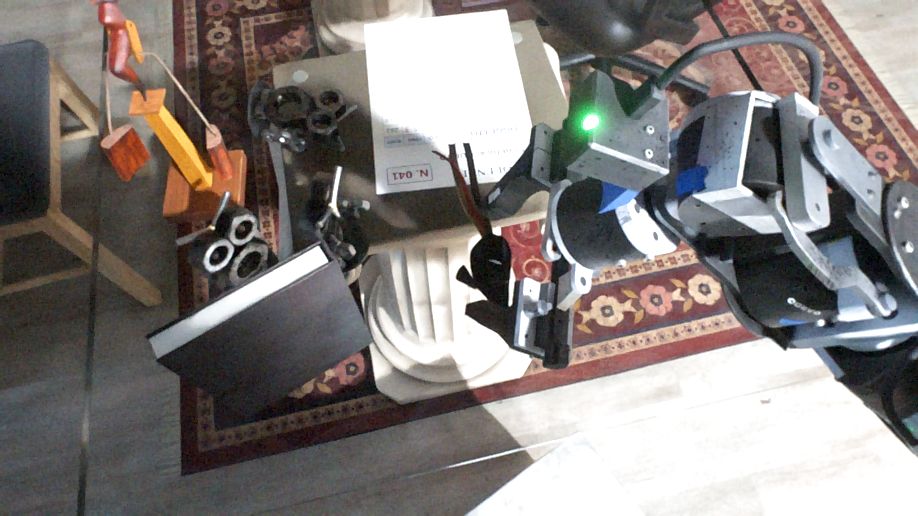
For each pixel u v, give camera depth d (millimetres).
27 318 1481
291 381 597
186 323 442
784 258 312
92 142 1726
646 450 1315
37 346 1447
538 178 391
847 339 325
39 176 1099
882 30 1878
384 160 752
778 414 1347
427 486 1288
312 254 467
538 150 394
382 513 1265
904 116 1716
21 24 1948
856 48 1838
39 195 1081
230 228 590
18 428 1359
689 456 1309
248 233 617
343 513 1267
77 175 1674
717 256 330
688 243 329
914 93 1761
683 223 305
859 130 1696
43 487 1301
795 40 242
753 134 270
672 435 1329
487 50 836
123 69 542
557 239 349
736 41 229
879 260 304
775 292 317
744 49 1844
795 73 1796
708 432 1331
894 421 308
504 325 375
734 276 334
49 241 1579
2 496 1294
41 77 1209
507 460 1310
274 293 449
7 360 1432
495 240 433
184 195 711
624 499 834
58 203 1170
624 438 1328
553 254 353
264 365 532
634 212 312
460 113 785
